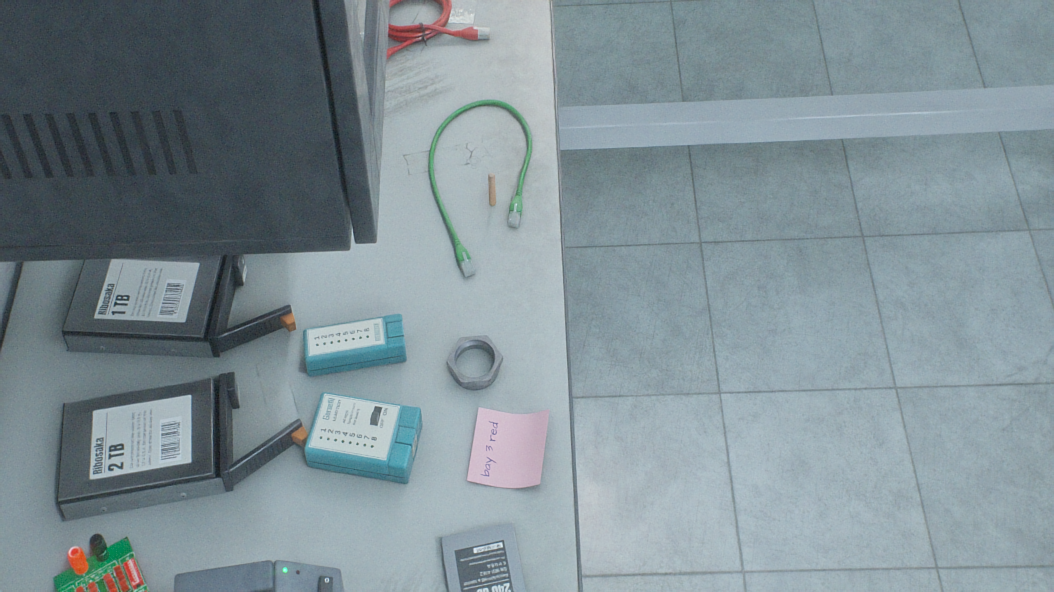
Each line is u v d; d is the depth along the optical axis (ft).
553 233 4.804
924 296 7.813
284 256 4.778
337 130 2.942
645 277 7.955
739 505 7.061
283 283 4.708
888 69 8.892
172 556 4.109
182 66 2.797
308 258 4.770
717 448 7.264
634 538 6.966
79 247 3.168
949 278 7.883
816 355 7.596
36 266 4.784
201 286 4.591
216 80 2.824
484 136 5.091
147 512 4.199
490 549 4.060
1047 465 7.153
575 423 7.381
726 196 8.302
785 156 8.479
